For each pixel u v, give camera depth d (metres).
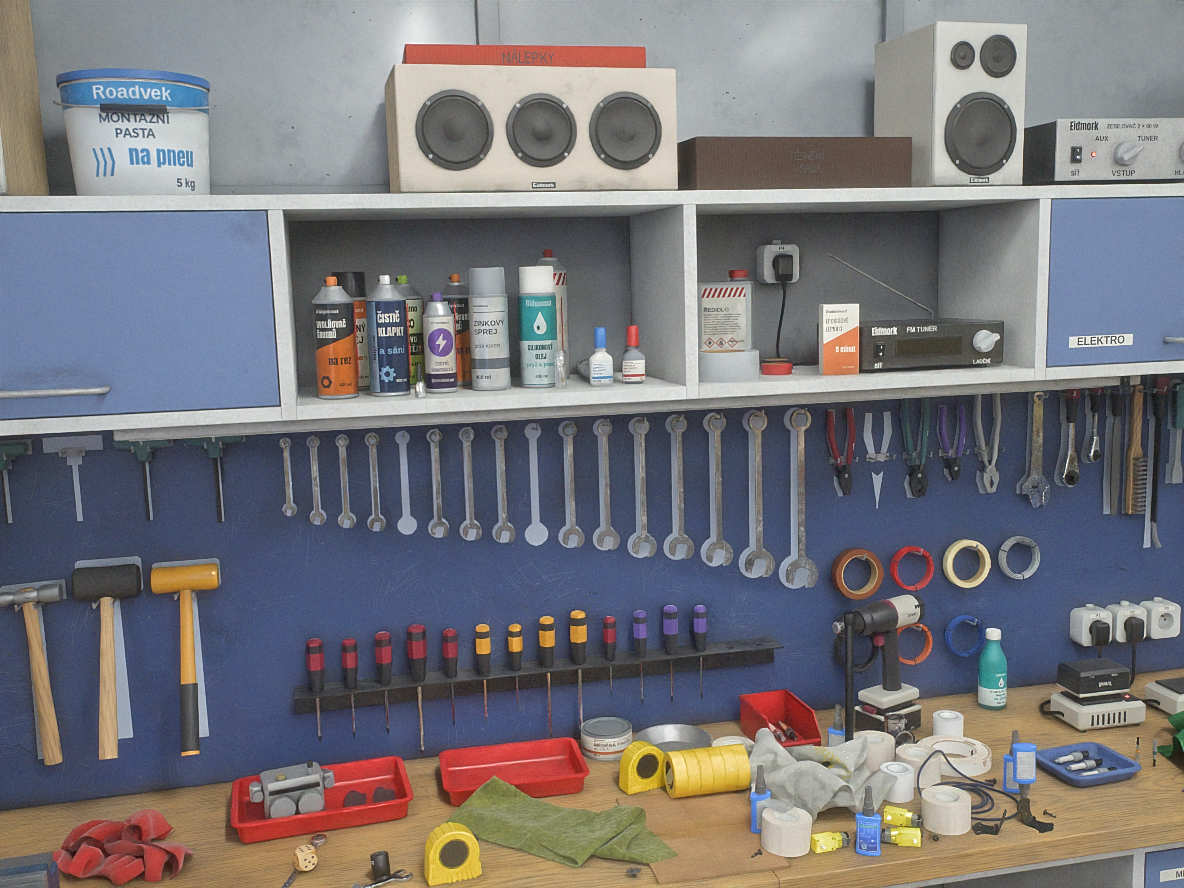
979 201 2.079
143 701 2.118
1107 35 2.408
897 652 2.304
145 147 1.773
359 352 2.015
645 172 1.925
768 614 2.386
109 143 1.763
